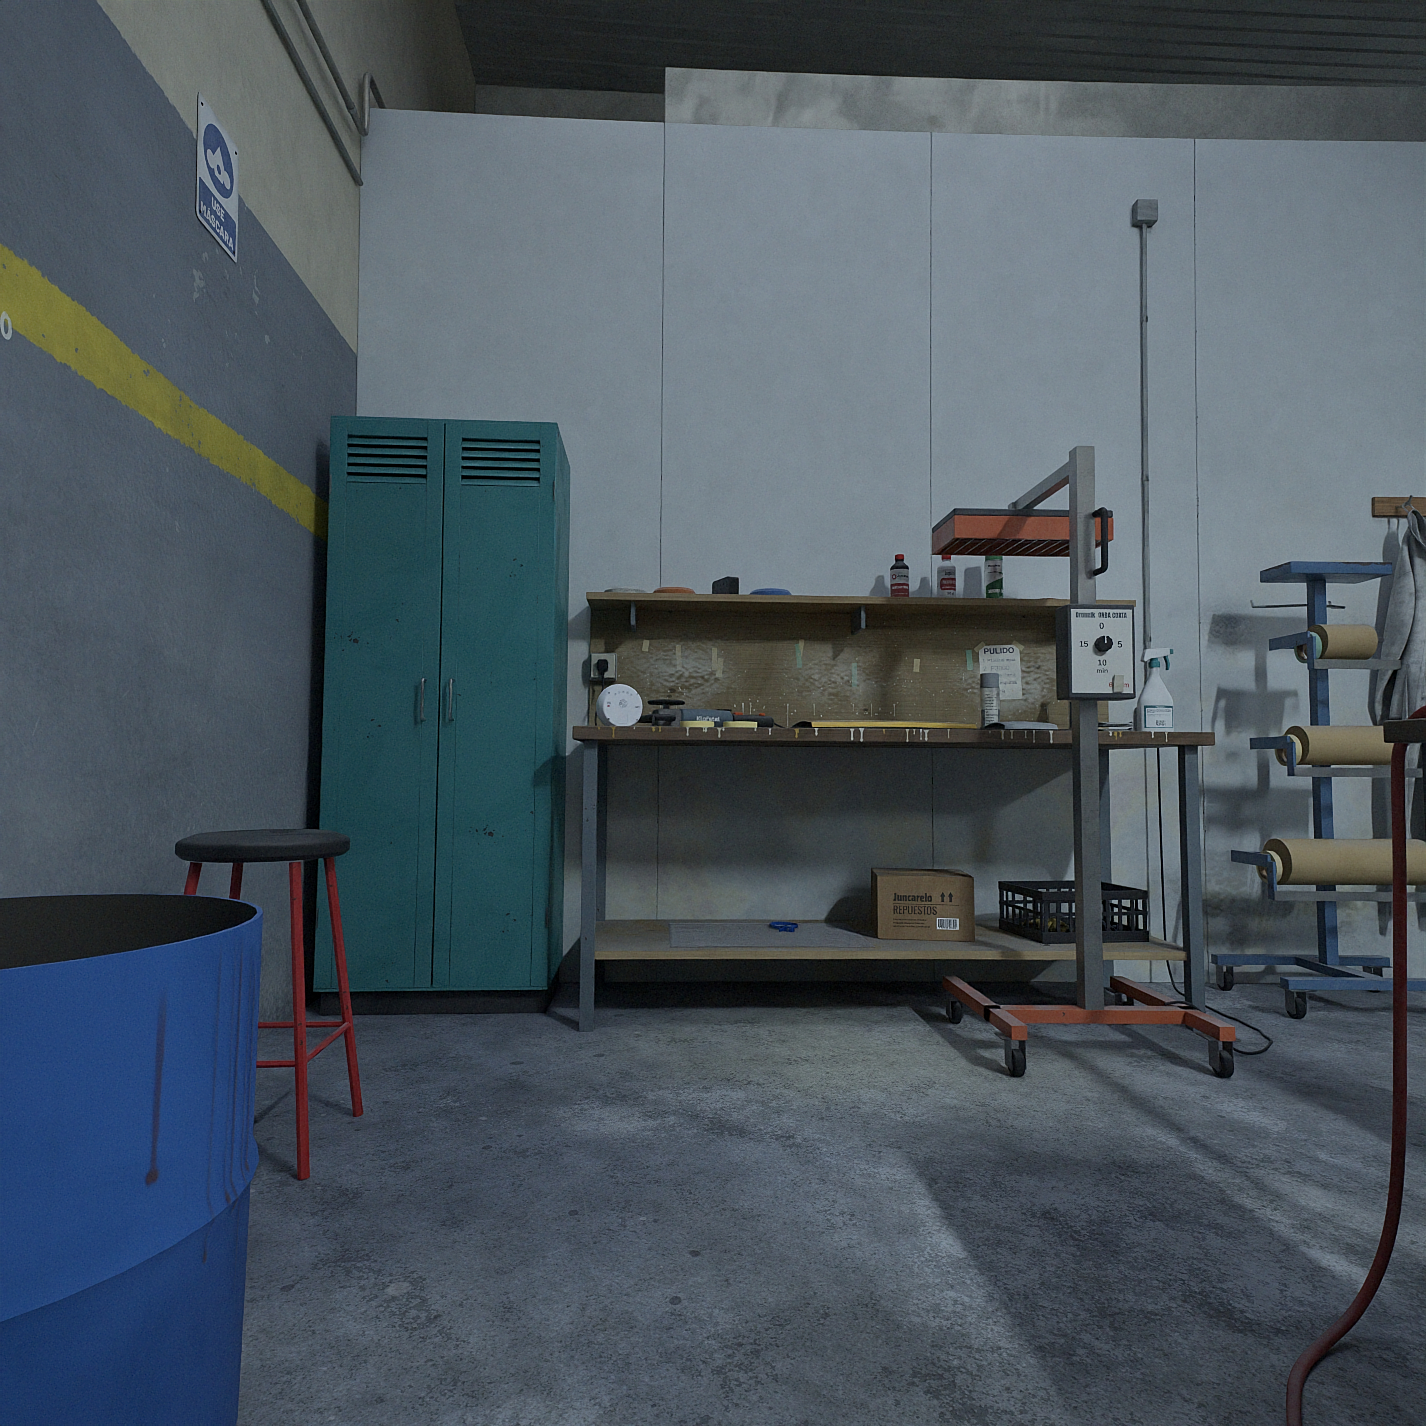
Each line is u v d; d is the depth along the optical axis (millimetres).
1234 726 3484
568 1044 2579
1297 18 4931
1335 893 2994
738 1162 1820
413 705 2897
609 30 5118
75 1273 859
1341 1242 1559
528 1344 1252
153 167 2066
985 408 3508
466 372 3421
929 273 3526
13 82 1637
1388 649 3442
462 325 3430
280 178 2738
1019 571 3478
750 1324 1298
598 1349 1242
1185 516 3520
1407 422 3581
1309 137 3755
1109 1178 1775
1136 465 3523
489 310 3438
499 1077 2305
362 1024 2775
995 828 3419
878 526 3463
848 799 3400
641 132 3504
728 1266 1445
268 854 1787
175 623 2151
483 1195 1677
